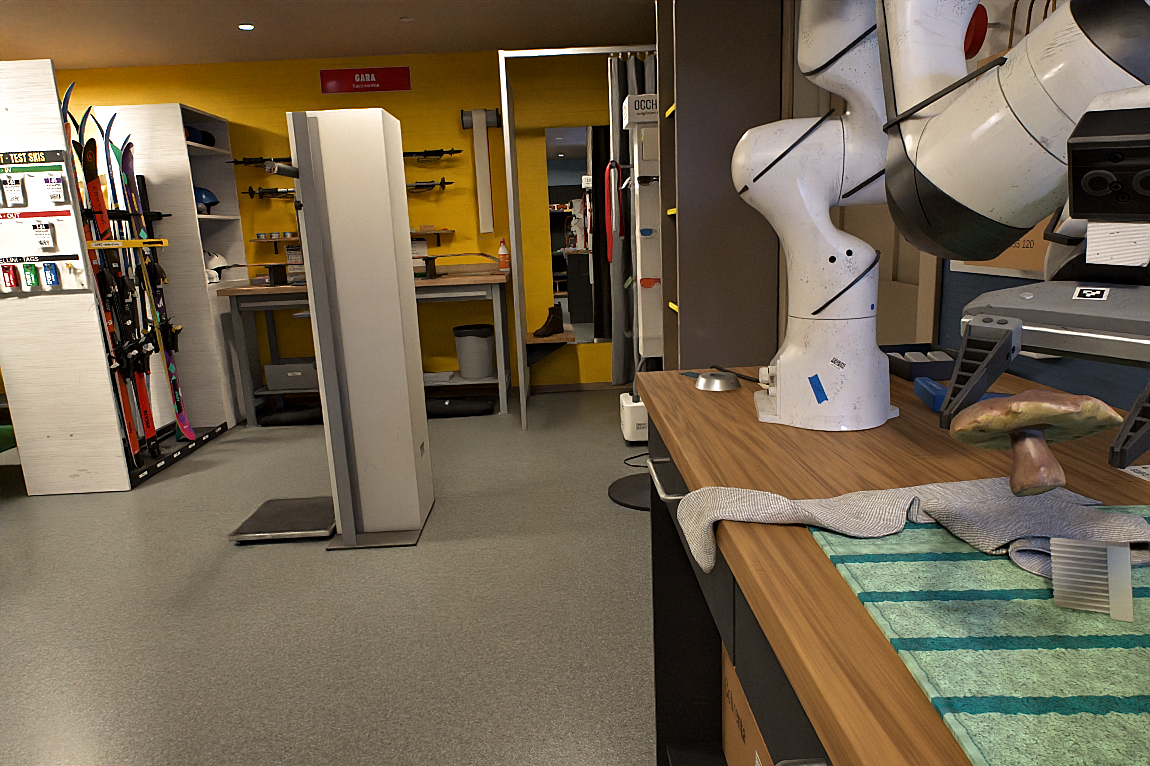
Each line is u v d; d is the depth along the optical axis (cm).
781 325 235.9
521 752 166.1
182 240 442.8
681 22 220.2
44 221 327.8
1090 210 32.3
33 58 451.2
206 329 454.4
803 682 44.9
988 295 36.0
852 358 91.0
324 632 221.0
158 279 413.4
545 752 165.7
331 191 263.8
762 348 241.8
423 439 305.2
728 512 65.9
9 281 332.4
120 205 437.7
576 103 493.6
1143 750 35.5
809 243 89.6
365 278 270.6
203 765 166.8
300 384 487.7
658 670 146.2
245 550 283.0
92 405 349.5
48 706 191.2
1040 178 42.5
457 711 181.4
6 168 324.5
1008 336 32.8
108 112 426.6
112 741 176.4
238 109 489.6
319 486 352.8
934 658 43.5
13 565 279.3
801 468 78.9
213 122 487.4
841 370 91.2
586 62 488.3
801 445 86.9
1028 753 35.6
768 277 236.9
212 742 174.4
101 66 478.6
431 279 453.0
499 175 502.3
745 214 232.5
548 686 189.7
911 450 83.1
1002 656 43.4
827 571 55.7
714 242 234.2
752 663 65.8
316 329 274.1
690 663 146.0
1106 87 38.0
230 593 248.6
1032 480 27.1
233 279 509.4
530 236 511.4
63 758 171.3
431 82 488.8
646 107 280.0
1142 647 43.7
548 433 425.9
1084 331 32.3
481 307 521.1
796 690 46.5
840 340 90.7
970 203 45.5
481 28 432.0
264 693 192.4
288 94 488.4
